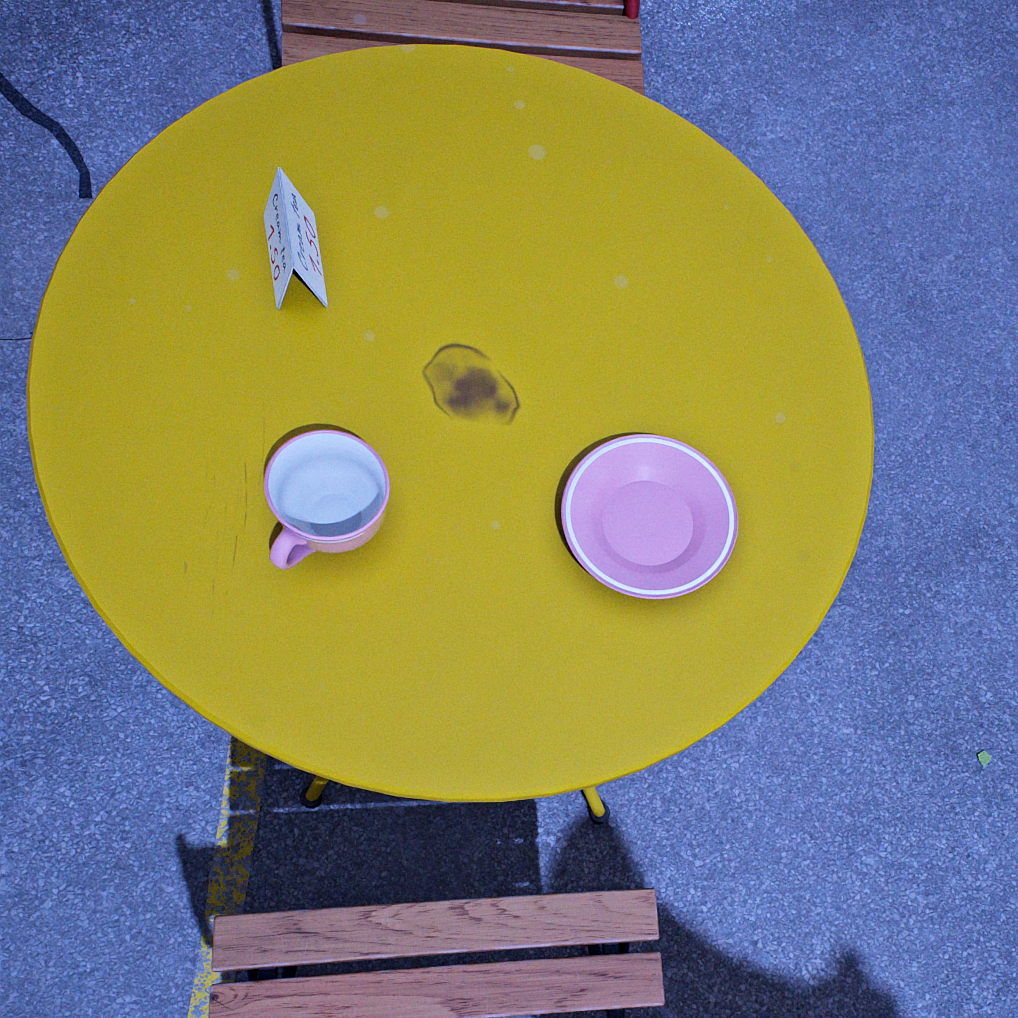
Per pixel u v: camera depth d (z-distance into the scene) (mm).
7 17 1822
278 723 832
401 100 1001
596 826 1570
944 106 2003
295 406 907
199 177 955
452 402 925
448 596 877
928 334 1872
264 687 839
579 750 854
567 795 1578
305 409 908
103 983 1440
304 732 833
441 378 931
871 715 1668
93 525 859
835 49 2010
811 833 1605
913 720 1674
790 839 1598
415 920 1056
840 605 1714
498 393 932
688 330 973
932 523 1773
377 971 1040
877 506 1771
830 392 972
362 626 861
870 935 1573
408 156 987
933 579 1745
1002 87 2027
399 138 990
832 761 1640
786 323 986
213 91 1834
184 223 941
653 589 880
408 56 1015
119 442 881
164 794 1514
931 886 1604
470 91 1013
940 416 1830
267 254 943
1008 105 2018
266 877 1498
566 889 1540
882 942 1572
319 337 928
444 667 860
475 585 882
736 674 887
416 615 869
